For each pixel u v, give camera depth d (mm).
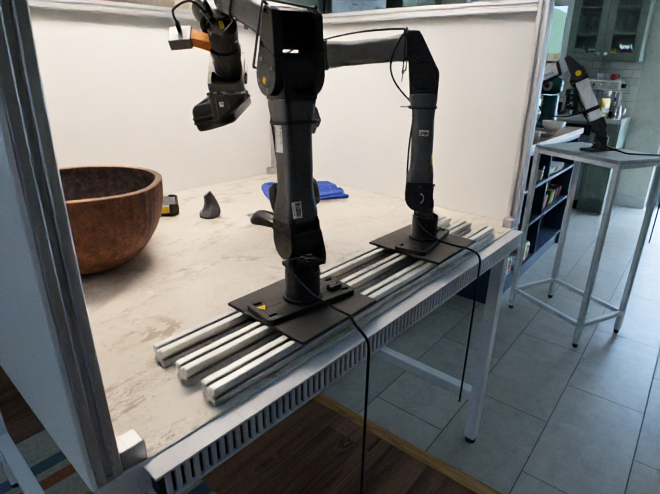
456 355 2153
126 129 1452
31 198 361
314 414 1768
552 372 2034
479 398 1555
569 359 2128
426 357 2135
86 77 1321
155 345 678
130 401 606
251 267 1028
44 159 361
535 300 2406
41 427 1664
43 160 361
